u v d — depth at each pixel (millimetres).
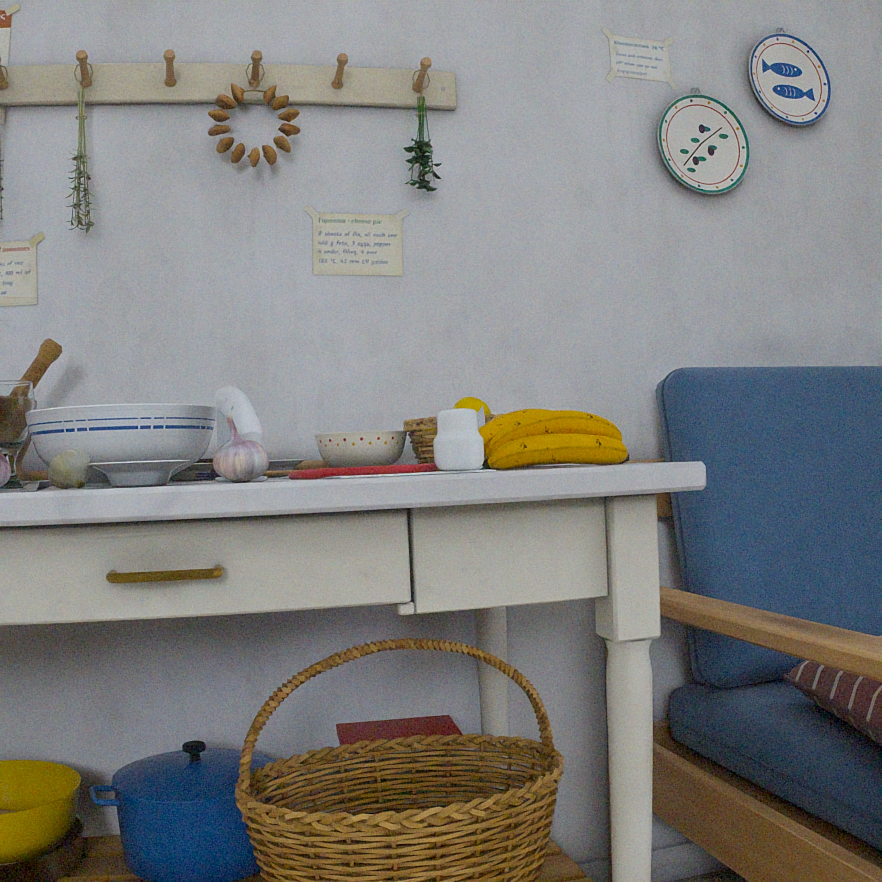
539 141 1634
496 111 1616
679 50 1714
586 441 1009
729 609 1251
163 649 1446
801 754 1178
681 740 1502
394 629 1538
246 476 900
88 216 1441
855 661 939
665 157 1671
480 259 1598
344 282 1540
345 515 914
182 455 1081
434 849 993
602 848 1613
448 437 949
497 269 1605
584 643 1618
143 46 1470
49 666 1400
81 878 1182
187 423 1070
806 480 1523
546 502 973
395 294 1560
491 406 1593
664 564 1661
